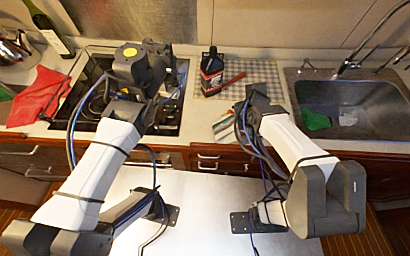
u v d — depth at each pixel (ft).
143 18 2.984
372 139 2.556
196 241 2.013
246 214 2.130
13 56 2.988
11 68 3.058
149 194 1.341
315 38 3.136
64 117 2.666
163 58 1.401
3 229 4.624
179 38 3.225
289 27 2.997
